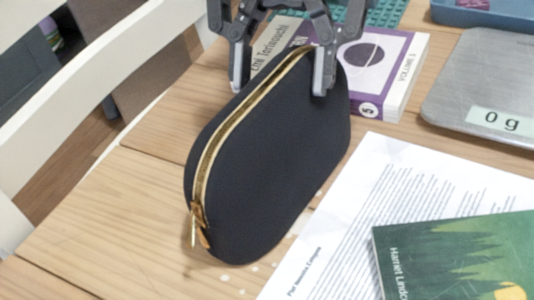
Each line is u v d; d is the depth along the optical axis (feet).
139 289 1.423
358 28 1.267
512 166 1.520
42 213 4.996
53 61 5.619
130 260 1.493
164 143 1.813
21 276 1.511
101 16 4.352
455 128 1.587
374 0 2.133
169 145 1.802
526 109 1.586
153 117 1.919
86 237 1.576
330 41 1.291
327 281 1.351
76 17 4.287
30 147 1.637
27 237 1.614
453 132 1.646
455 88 1.698
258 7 1.419
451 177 1.522
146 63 4.806
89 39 4.441
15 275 1.517
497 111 1.597
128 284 1.439
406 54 1.831
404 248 1.304
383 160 1.606
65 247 1.562
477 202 1.449
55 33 5.851
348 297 1.311
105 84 1.887
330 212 1.500
